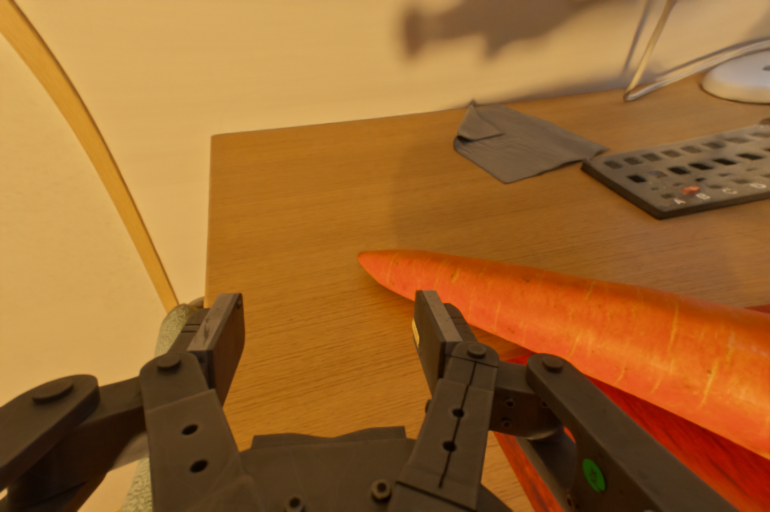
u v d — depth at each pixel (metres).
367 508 0.071
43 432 0.086
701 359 0.188
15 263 0.542
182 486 0.068
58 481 0.096
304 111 0.504
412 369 0.239
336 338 0.256
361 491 0.074
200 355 0.112
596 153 0.456
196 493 0.067
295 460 0.080
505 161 0.440
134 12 0.410
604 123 0.519
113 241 0.556
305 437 0.086
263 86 0.475
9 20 0.397
